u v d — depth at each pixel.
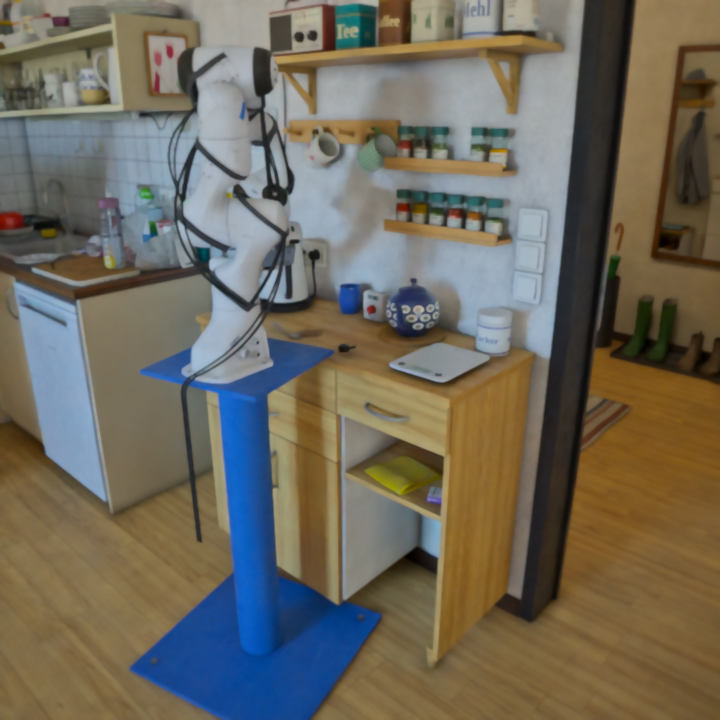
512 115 1.593
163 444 2.623
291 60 1.775
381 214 1.961
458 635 1.793
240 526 1.679
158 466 2.629
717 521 2.457
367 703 1.694
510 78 1.549
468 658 1.840
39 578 2.152
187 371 1.481
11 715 1.634
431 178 1.805
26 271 2.461
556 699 1.698
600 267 1.682
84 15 2.419
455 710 1.671
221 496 2.238
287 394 1.833
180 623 1.951
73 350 2.324
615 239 4.335
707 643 1.870
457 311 1.865
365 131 1.808
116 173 2.947
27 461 2.903
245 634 1.817
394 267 1.981
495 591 1.919
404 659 1.838
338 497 1.806
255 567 1.723
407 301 1.746
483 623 1.971
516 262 1.684
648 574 2.174
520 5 1.341
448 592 1.676
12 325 2.756
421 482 1.712
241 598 1.773
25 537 2.367
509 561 1.944
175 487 2.709
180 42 2.253
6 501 2.592
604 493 2.659
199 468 2.796
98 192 3.107
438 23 1.474
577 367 1.738
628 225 4.250
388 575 2.187
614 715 1.644
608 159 1.577
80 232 3.309
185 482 2.747
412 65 1.748
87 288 2.219
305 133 2.063
